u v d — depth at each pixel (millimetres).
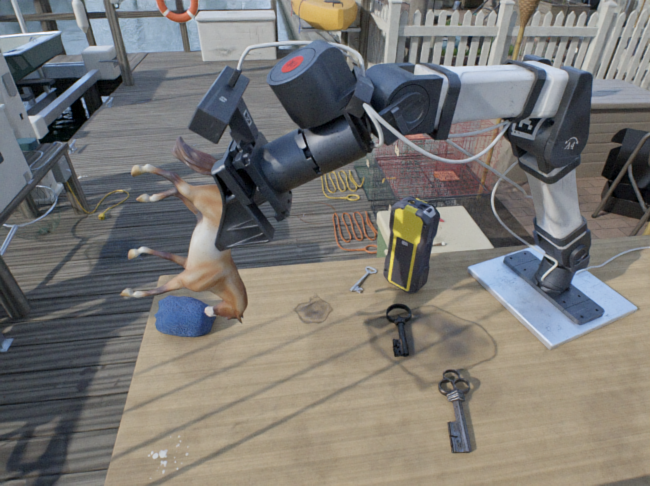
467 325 739
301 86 363
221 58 5715
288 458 546
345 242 2369
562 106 485
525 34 3989
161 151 3318
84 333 1801
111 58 4741
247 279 830
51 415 1489
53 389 1575
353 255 2274
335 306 773
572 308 743
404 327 734
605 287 804
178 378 642
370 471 534
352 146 412
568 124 496
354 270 857
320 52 363
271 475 528
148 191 2804
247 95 4499
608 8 3922
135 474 525
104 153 3279
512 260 852
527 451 556
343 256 2266
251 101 4339
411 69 448
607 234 2472
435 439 570
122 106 4182
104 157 3221
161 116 3957
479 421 592
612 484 521
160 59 5781
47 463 1349
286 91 367
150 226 2470
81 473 1328
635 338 718
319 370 659
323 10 3893
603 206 2684
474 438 571
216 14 5551
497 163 3013
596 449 558
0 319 1856
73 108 5759
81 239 2356
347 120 401
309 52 375
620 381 647
